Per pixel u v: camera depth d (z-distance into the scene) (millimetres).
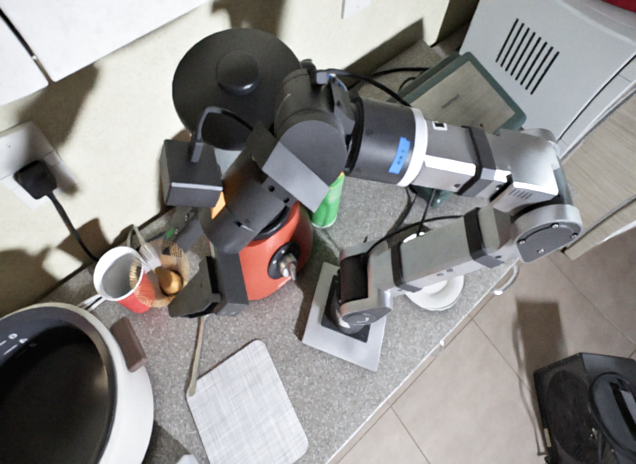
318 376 674
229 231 347
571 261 1749
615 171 1377
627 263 1756
